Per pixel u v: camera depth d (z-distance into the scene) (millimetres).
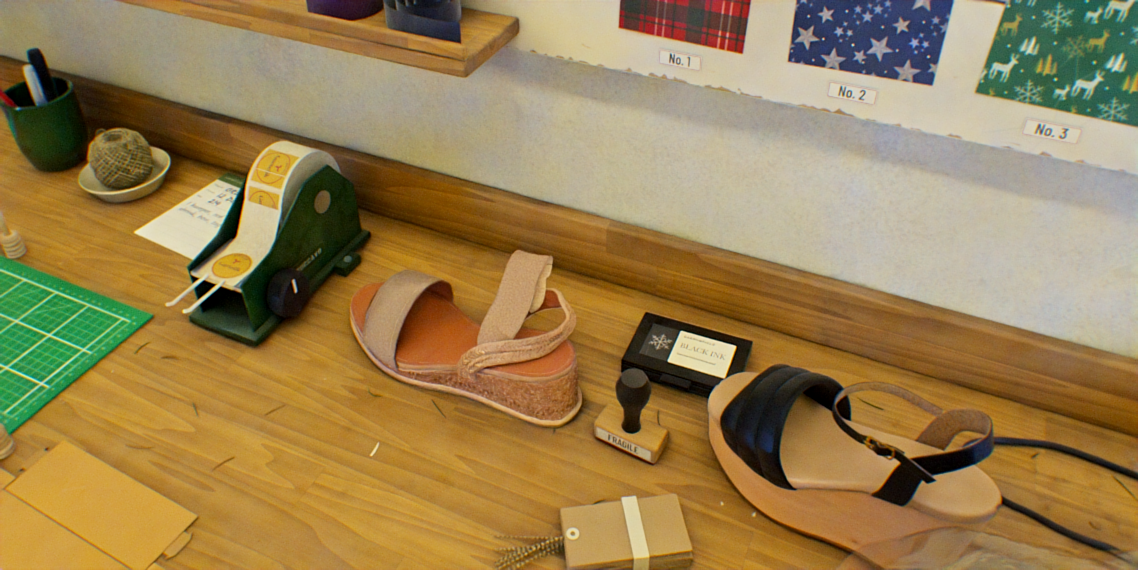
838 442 681
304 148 904
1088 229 705
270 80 1028
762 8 701
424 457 753
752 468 680
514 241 966
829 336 849
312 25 782
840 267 825
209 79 1075
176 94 1119
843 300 819
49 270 961
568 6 777
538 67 852
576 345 862
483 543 686
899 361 829
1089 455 743
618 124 847
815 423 708
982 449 565
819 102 723
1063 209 705
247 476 738
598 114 851
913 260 788
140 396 812
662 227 892
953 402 799
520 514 707
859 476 634
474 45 755
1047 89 641
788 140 777
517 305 785
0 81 1244
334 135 1031
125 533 692
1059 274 736
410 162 1000
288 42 981
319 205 905
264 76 1029
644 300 915
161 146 1159
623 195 891
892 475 602
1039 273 743
